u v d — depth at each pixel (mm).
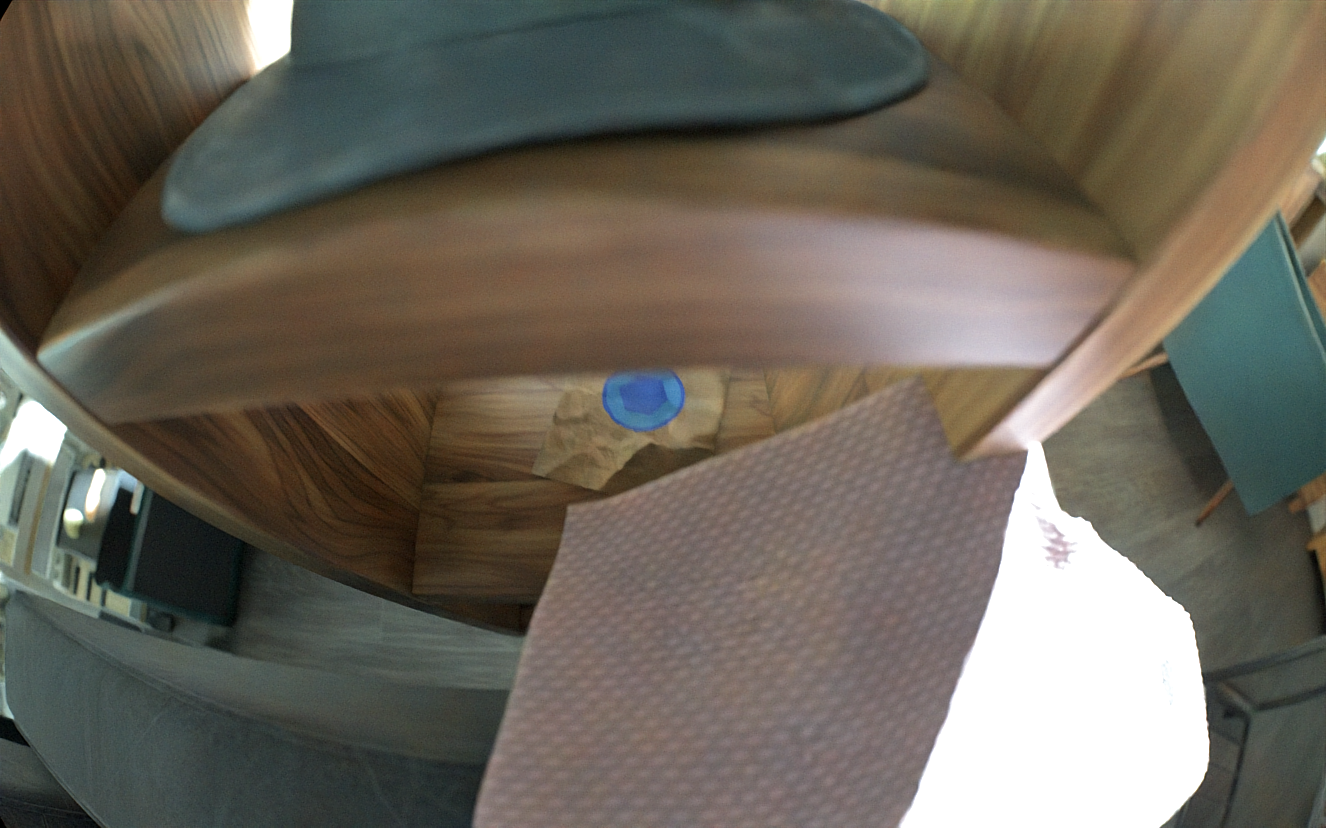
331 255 57
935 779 121
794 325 88
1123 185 76
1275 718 493
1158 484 894
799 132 76
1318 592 695
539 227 62
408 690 353
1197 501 877
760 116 73
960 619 147
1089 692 135
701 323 85
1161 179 64
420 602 335
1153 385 1081
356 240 56
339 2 58
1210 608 712
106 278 51
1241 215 54
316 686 236
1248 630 666
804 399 336
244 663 280
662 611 178
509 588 326
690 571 189
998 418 139
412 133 60
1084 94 78
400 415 328
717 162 68
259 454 166
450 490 359
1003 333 96
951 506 159
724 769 123
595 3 77
